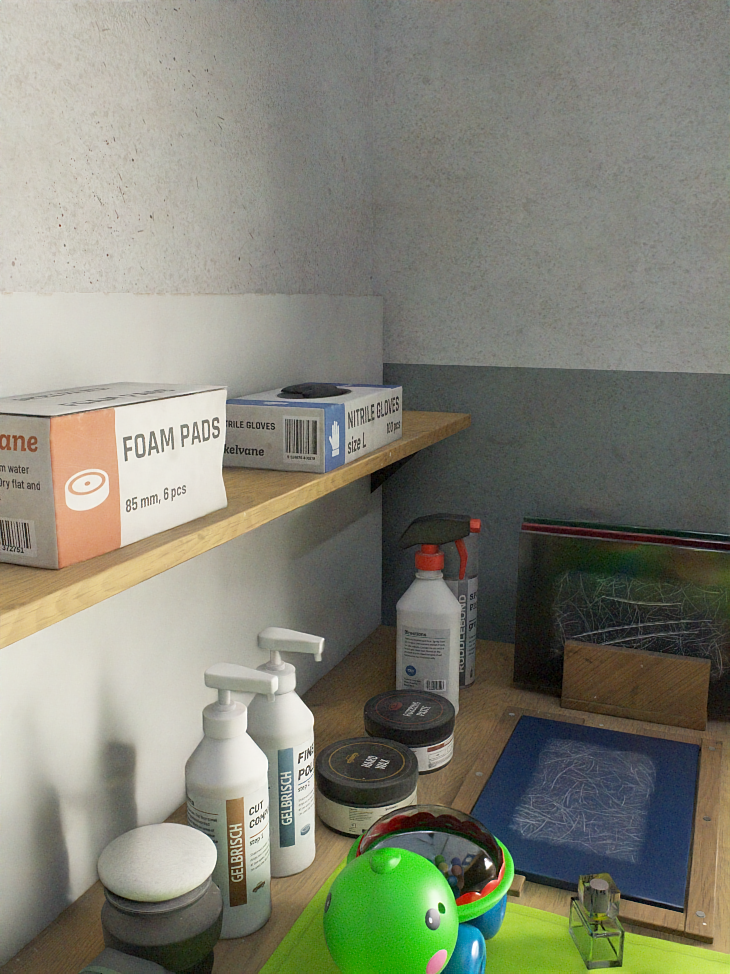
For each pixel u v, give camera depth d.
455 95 1.238
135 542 0.608
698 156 1.140
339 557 1.228
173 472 0.634
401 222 1.302
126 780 0.812
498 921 0.695
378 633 1.369
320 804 0.869
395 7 1.245
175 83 0.843
